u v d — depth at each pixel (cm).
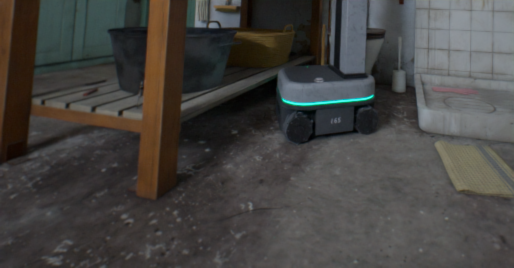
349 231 67.6
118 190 79.2
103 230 65.1
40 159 93.4
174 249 60.8
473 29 195.9
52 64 208.8
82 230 64.9
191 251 60.5
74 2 219.6
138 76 104.3
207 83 113.2
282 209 74.3
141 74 104.0
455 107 148.6
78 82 184.7
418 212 74.8
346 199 79.1
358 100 118.5
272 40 159.6
